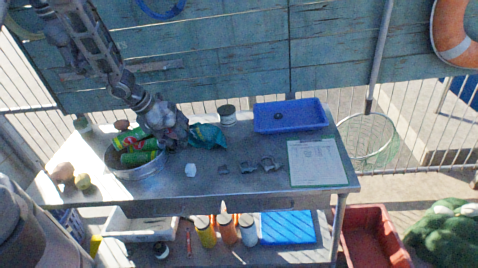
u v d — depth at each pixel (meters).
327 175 1.107
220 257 1.584
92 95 1.584
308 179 1.105
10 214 0.565
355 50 1.357
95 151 1.467
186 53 1.405
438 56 1.299
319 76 1.454
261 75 1.463
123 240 1.723
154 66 1.447
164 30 1.334
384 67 1.407
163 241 1.607
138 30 1.339
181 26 1.319
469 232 1.512
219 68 1.449
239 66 1.437
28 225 0.613
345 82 1.469
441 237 1.532
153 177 1.246
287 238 1.591
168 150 1.386
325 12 1.254
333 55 1.378
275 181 1.128
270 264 1.516
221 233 1.582
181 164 1.290
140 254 1.669
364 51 1.358
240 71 1.455
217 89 1.527
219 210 1.226
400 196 2.004
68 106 1.640
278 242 1.580
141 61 1.442
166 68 1.451
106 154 1.294
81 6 0.642
